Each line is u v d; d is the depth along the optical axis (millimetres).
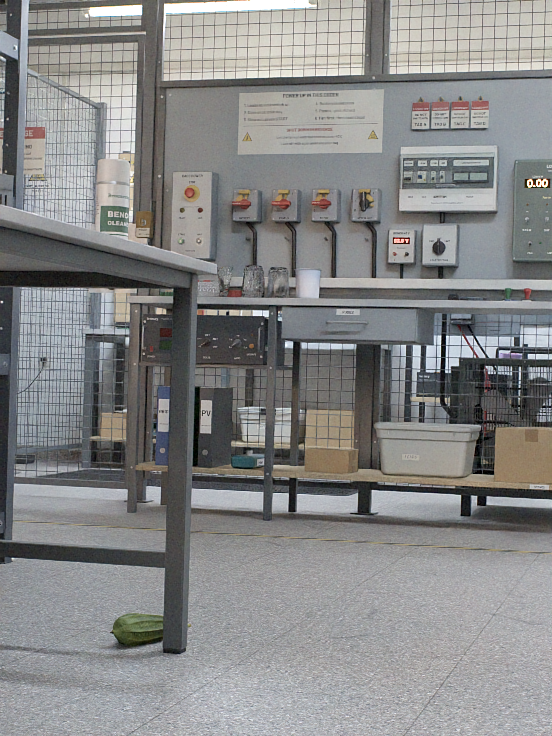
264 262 5899
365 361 5798
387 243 5761
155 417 8266
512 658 2843
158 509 5743
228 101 5952
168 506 2795
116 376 8513
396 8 8154
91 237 2220
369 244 5781
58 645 2840
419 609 3419
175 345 2796
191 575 3884
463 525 5459
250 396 8287
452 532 5193
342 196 5815
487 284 5616
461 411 5813
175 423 2794
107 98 8622
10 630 2987
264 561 4223
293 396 5799
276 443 7894
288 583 3787
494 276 5644
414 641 2997
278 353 5741
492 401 5882
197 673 2612
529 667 2757
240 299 5449
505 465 5241
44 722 2216
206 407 5546
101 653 2772
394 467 5395
